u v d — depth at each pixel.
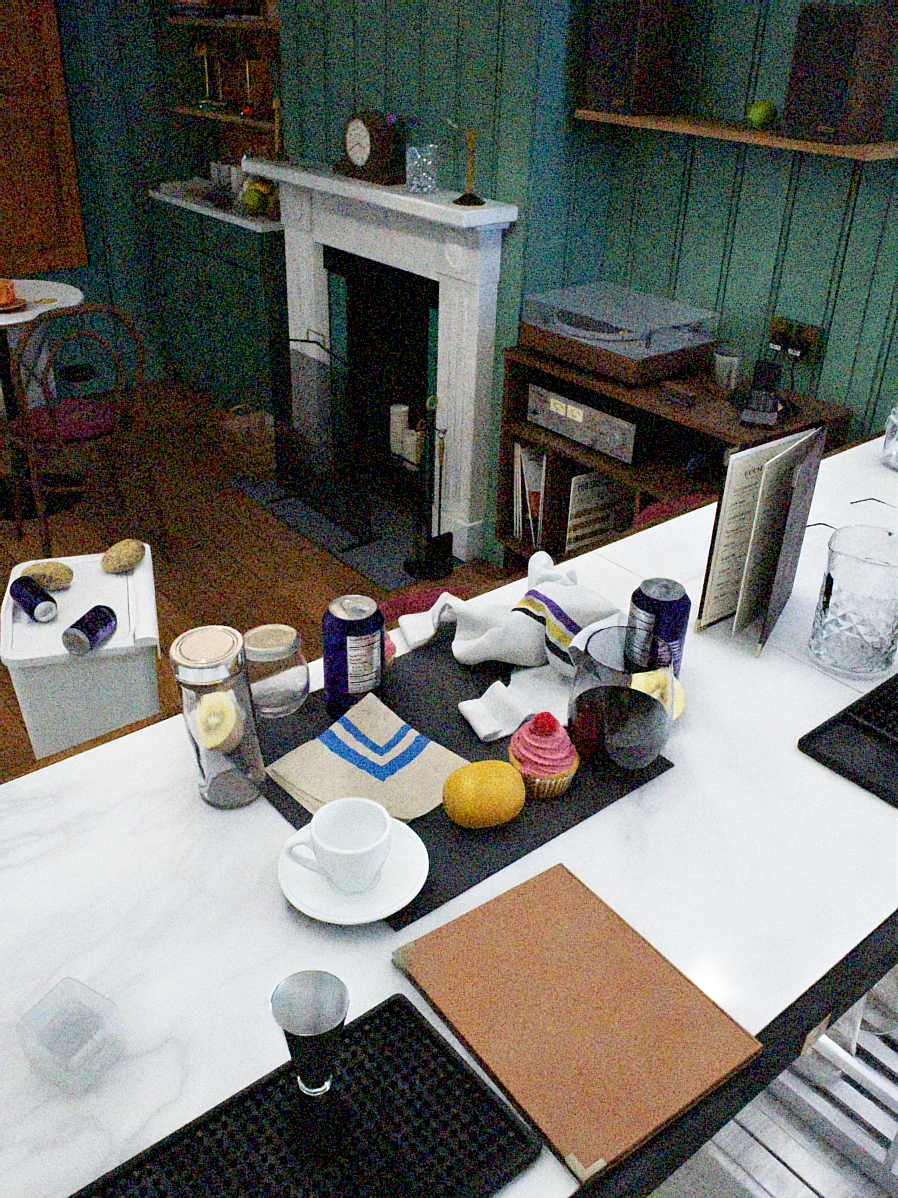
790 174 2.634
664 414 2.615
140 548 2.215
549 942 0.772
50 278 4.546
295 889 0.807
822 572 1.313
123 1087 0.670
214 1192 0.606
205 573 3.403
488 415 3.305
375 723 0.983
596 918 0.794
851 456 1.656
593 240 3.142
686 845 0.881
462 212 2.837
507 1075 0.675
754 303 2.834
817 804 0.930
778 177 2.661
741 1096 0.691
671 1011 0.721
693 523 1.426
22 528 3.542
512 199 2.947
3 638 2.005
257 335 4.191
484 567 3.491
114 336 4.846
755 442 1.090
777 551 1.176
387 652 1.060
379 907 0.797
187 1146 0.627
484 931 0.780
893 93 2.366
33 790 0.918
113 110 4.419
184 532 3.654
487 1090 0.664
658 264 3.048
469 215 2.841
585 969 0.751
